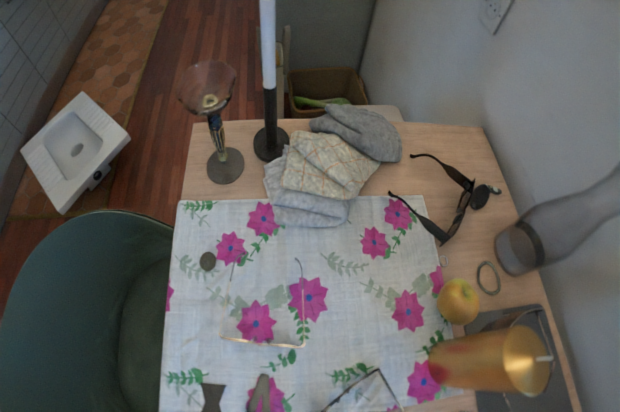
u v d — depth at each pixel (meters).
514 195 0.545
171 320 0.421
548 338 0.401
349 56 1.505
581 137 0.379
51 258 0.494
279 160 0.545
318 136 0.532
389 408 0.360
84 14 1.944
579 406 0.350
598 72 0.338
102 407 0.516
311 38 1.400
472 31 0.628
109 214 0.587
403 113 1.096
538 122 0.466
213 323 0.426
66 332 0.507
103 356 0.592
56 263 0.505
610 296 0.336
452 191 0.540
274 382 0.389
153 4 2.283
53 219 1.307
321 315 0.435
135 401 0.590
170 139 1.543
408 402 0.372
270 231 0.497
